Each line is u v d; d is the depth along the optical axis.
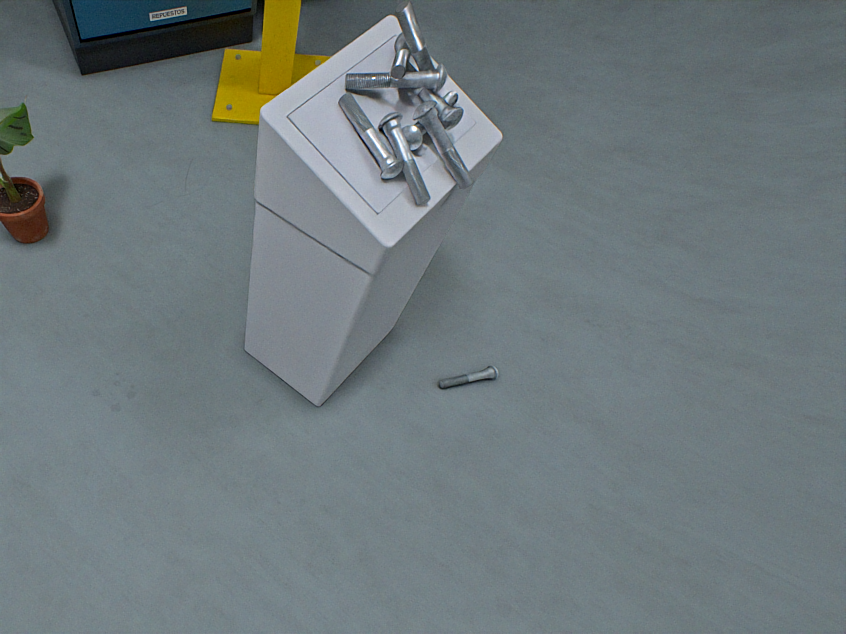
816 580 1.015
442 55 1.802
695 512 1.052
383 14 1.923
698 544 1.025
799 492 1.083
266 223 0.819
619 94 1.676
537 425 1.131
